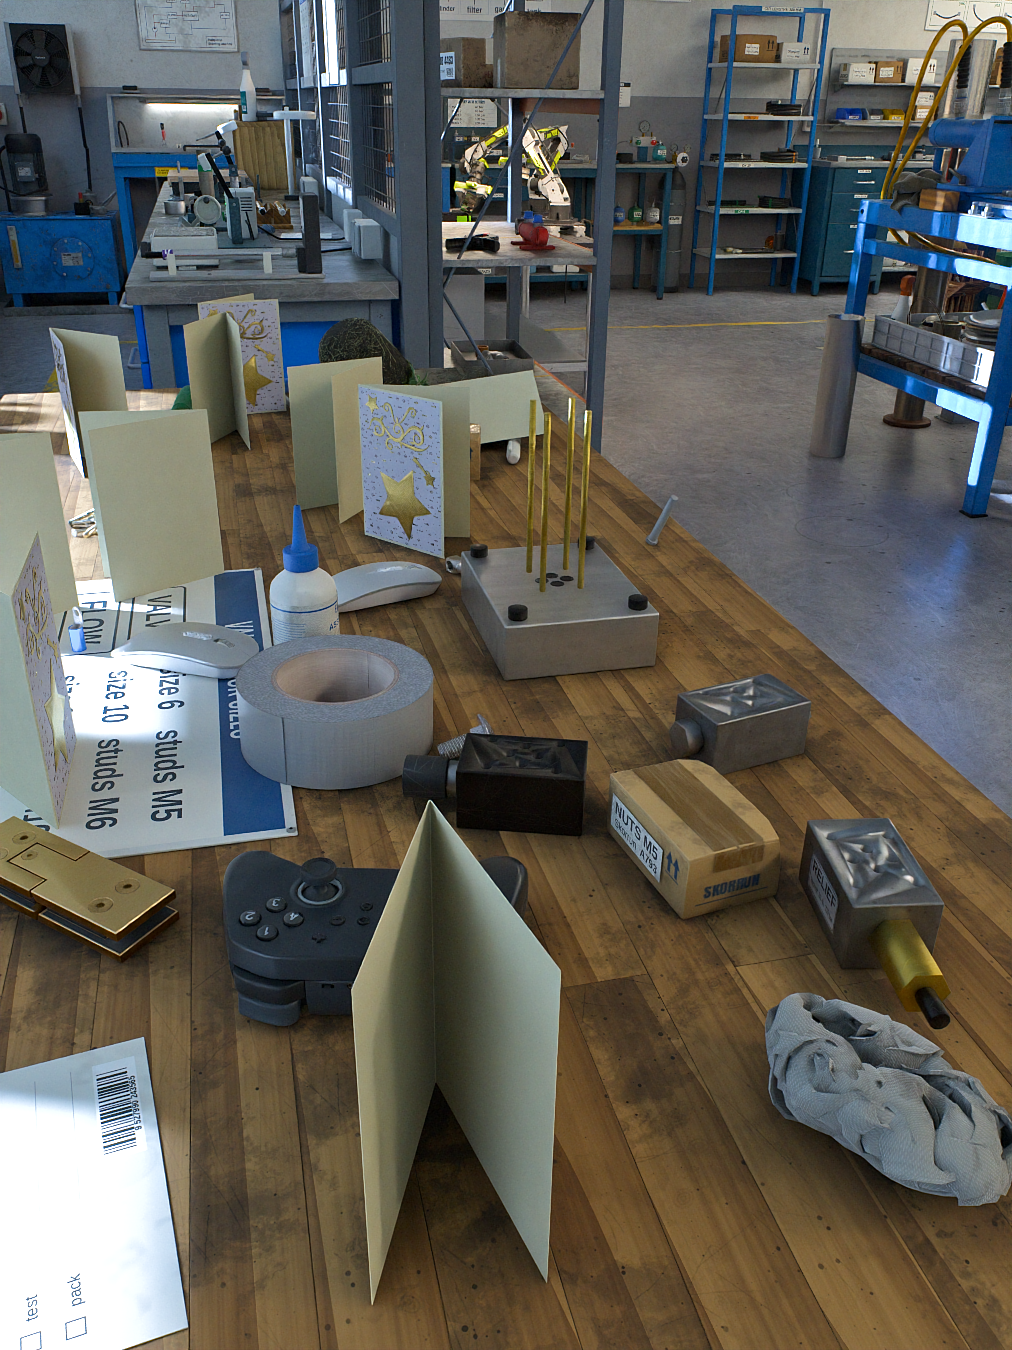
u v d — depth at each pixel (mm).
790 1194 449
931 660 2858
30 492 885
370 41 3100
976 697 2682
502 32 2516
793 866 643
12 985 548
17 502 881
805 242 8330
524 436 1390
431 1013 473
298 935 523
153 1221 434
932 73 8176
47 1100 485
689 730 722
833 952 578
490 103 7701
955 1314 405
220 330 1397
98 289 7168
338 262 2828
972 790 717
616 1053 515
